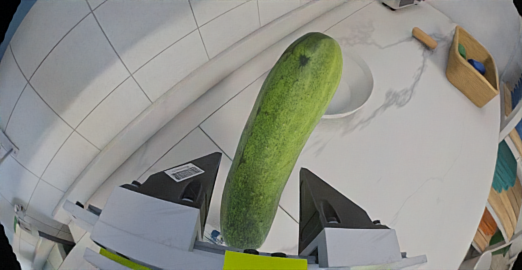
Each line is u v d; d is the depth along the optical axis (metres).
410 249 0.291
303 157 0.393
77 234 0.330
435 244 0.283
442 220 0.303
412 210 0.324
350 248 0.086
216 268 0.069
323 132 0.414
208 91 0.483
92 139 0.334
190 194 0.104
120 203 0.078
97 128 0.332
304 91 0.127
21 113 0.163
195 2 0.330
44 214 0.272
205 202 0.110
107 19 0.231
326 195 0.124
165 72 0.387
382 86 0.458
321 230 0.096
